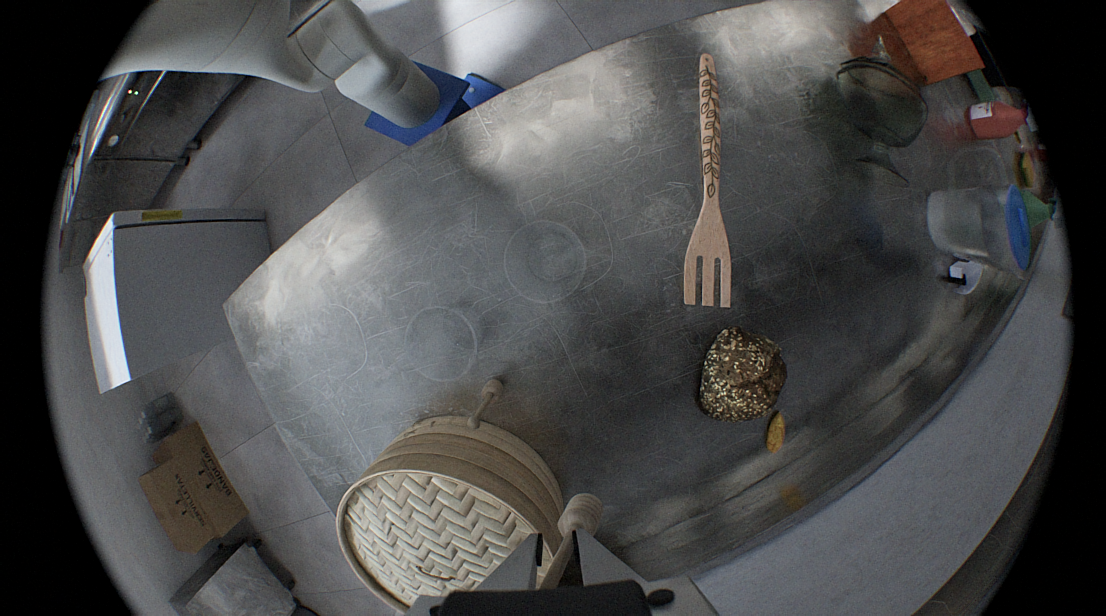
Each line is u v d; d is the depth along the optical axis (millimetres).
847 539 341
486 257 483
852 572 292
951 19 194
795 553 379
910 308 460
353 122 1296
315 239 490
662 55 432
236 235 1165
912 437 395
